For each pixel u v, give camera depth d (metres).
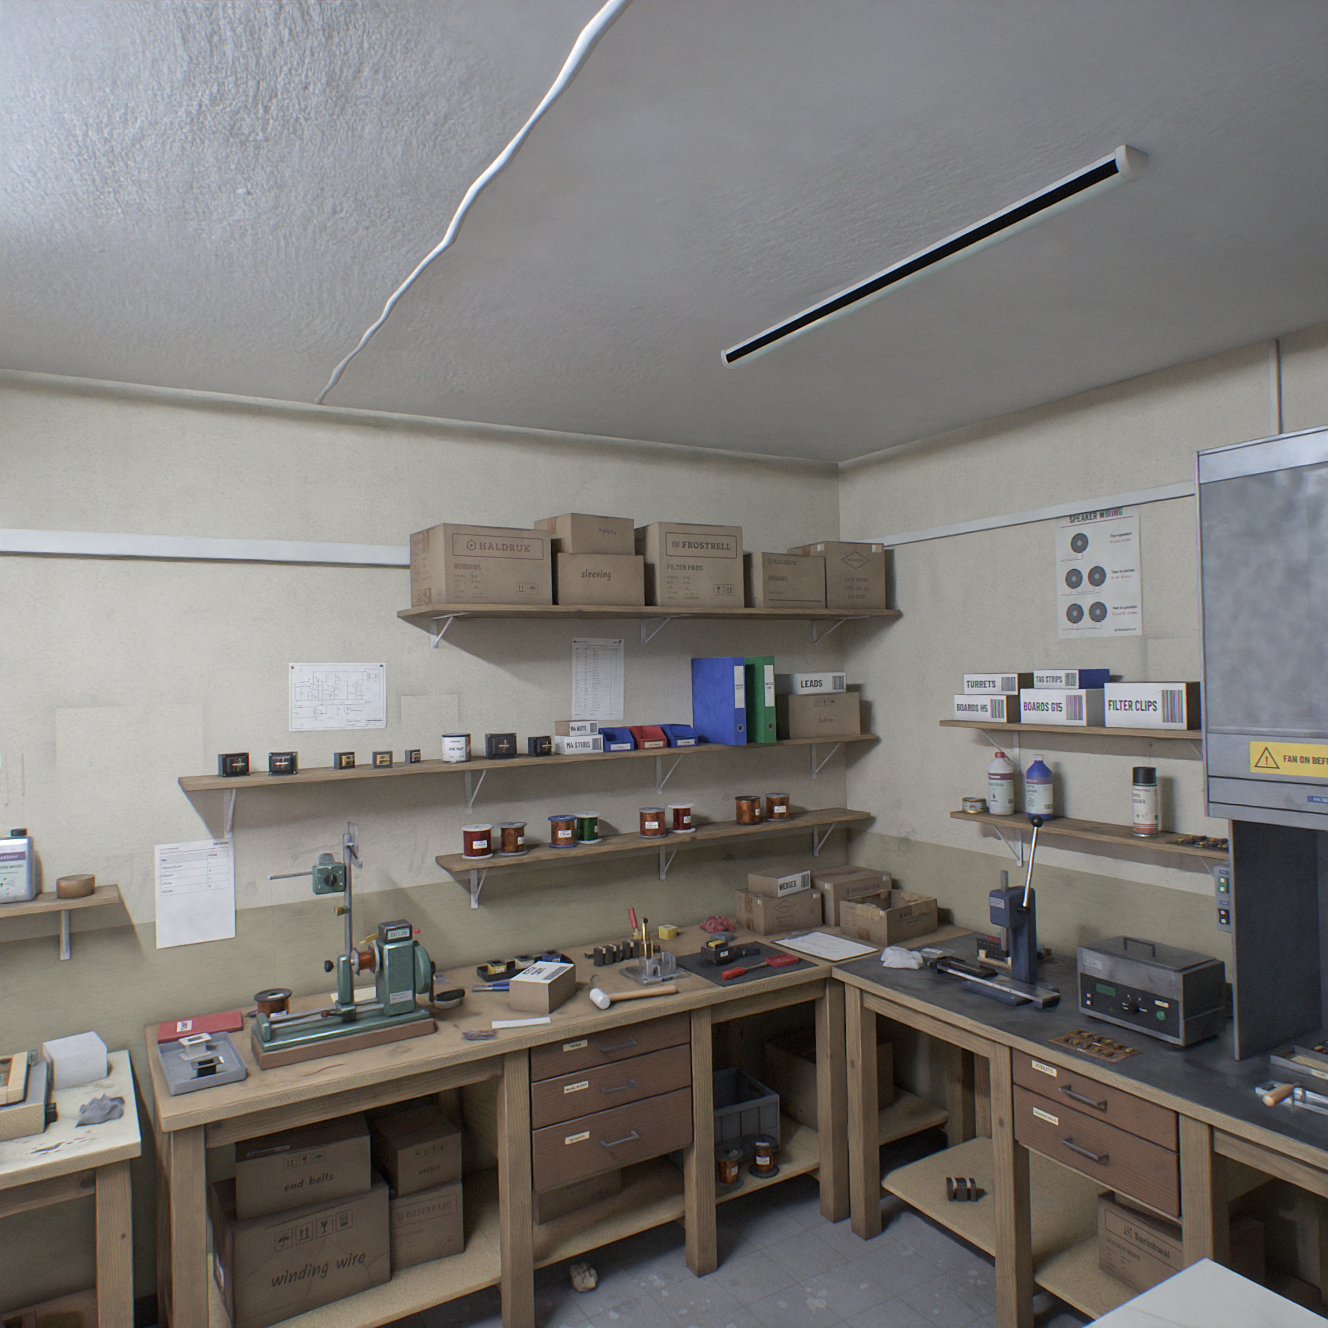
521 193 1.762
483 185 1.720
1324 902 2.566
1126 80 1.461
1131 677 3.039
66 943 2.694
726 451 3.891
